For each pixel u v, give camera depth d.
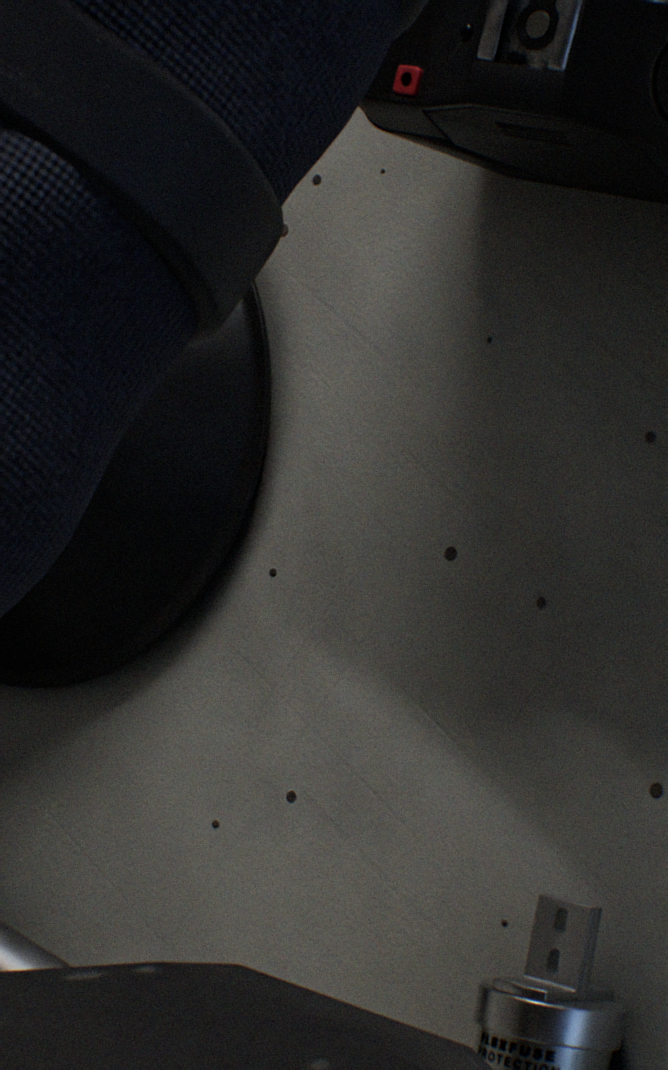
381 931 0.654
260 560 0.685
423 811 0.652
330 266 0.683
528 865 0.635
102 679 0.709
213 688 0.689
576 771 0.630
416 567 0.660
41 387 0.353
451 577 0.654
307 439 0.682
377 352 0.673
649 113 0.569
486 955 0.638
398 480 0.666
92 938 0.701
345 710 0.667
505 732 0.642
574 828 0.629
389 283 0.673
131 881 0.697
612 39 0.573
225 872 0.681
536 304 0.650
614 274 0.639
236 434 0.684
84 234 0.350
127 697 0.704
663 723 0.620
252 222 0.365
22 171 0.345
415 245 0.670
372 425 0.671
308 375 0.683
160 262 0.359
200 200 0.356
